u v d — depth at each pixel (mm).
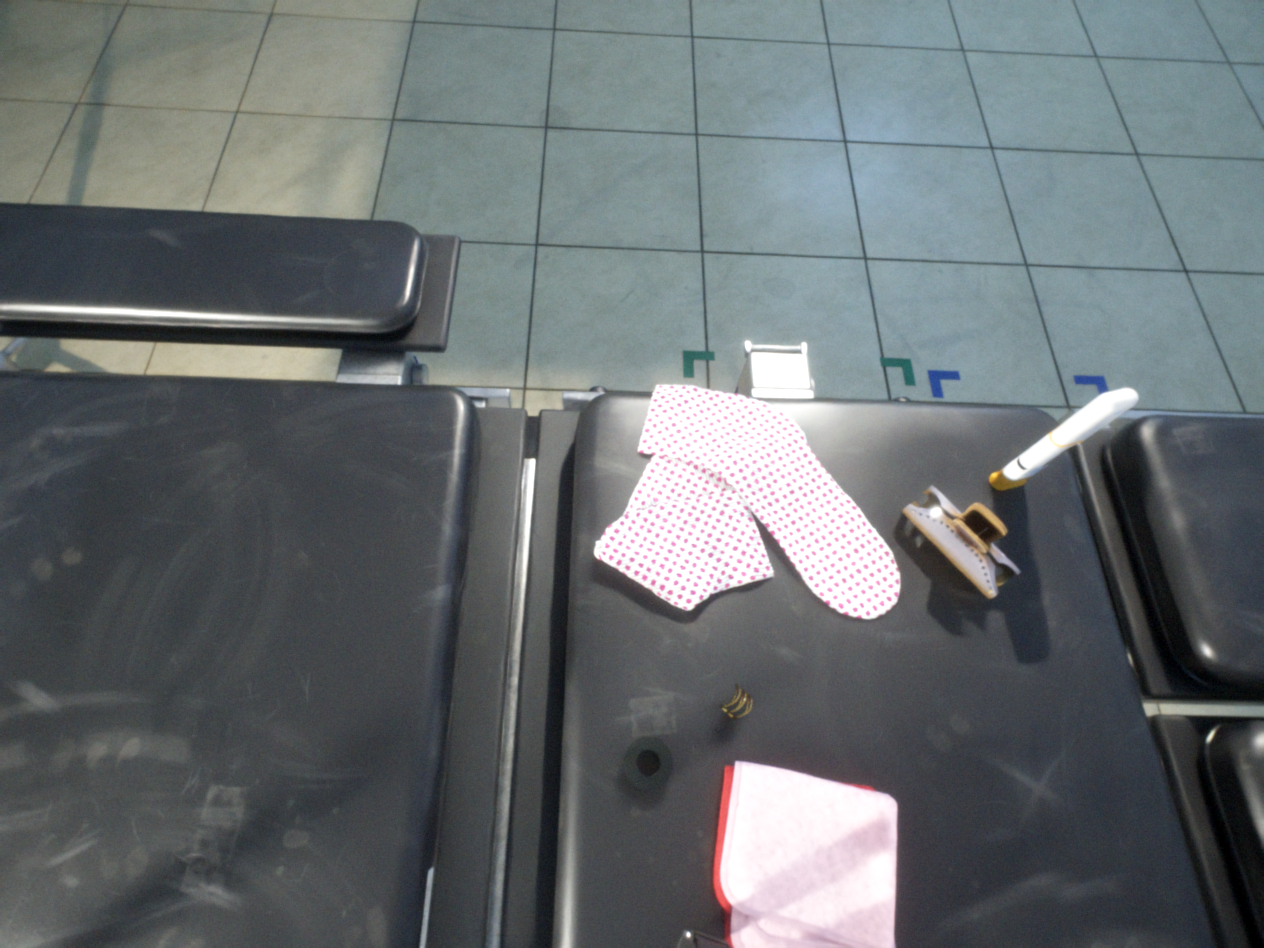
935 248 1798
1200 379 1660
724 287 1714
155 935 416
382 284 640
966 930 436
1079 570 543
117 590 502
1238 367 1680
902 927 436
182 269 635
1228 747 507
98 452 546
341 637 496
